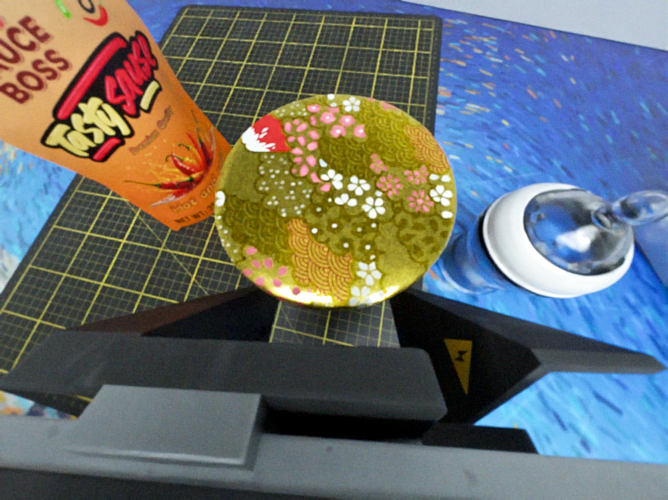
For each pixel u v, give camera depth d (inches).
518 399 6.97
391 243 2.44
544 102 10.42
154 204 7.82
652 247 7.67
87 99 4.91
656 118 9.73
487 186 9.30
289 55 12.54
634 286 7.73
